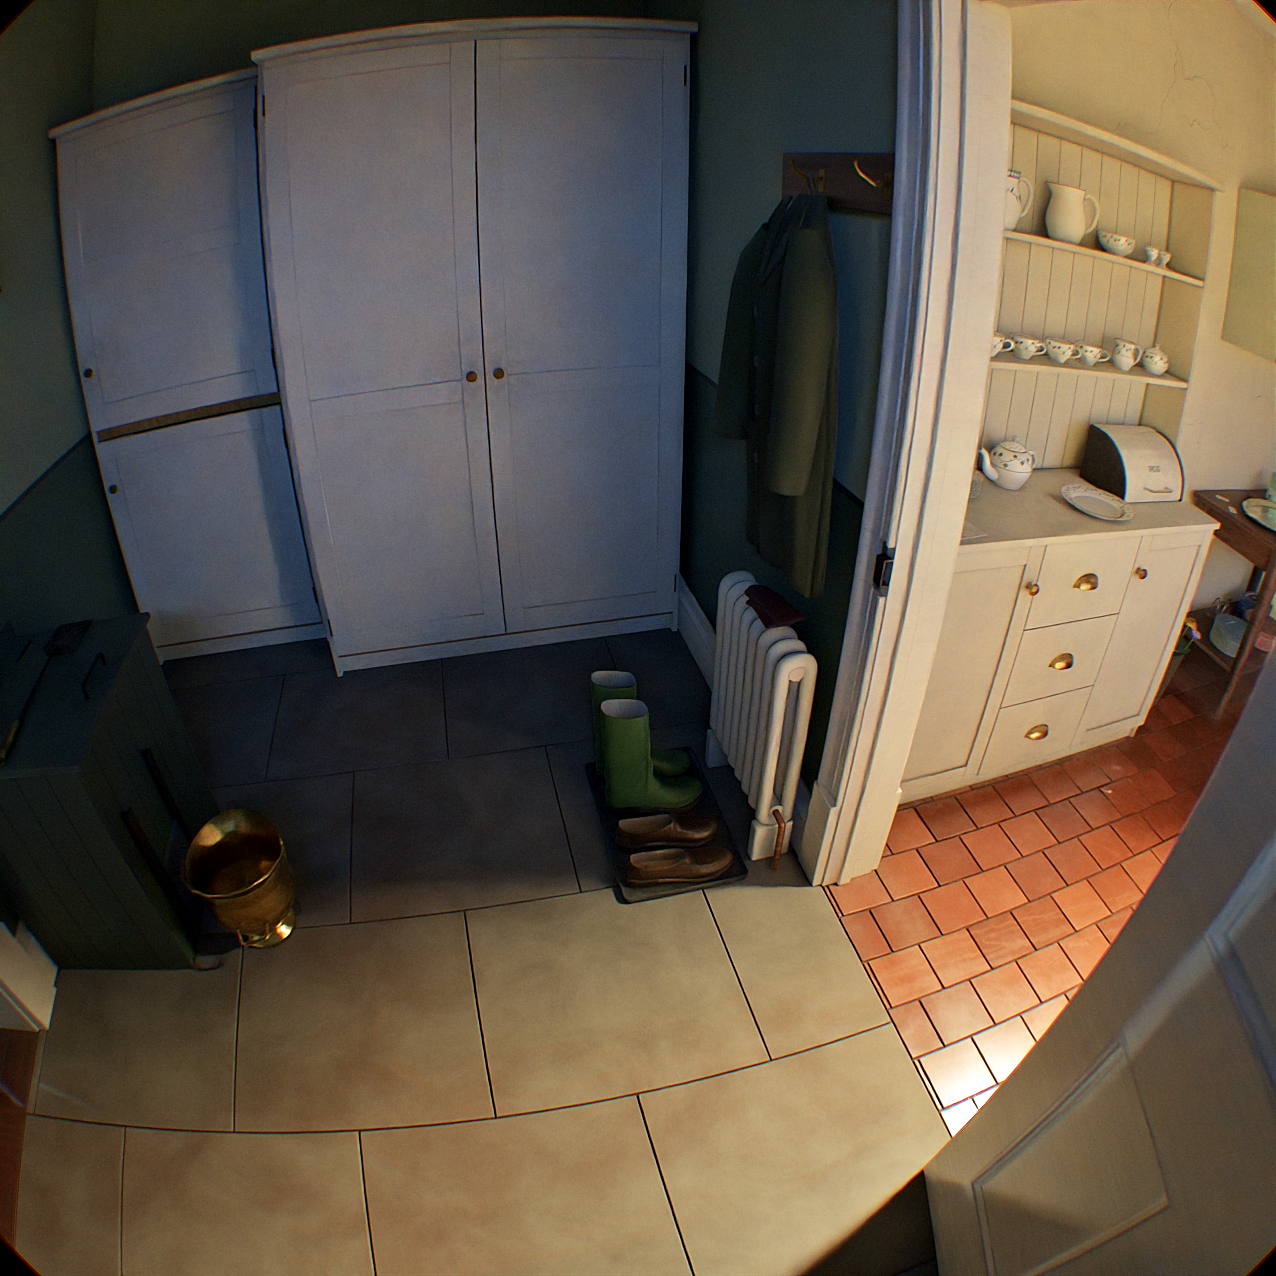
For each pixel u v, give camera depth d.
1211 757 2.301
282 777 2.272
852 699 1.677
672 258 2.216
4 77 1.177
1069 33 1.438
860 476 1.521
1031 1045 1.492
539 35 1.746
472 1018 1.621
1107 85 1.543
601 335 2.310
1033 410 2.053
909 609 1.502
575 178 2.017
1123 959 0.758
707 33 1.780
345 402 2.201
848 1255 1.116
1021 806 2.178
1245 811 0.573
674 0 1.956
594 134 1.952
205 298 2.104
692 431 2.572
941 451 1.322
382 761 2.359
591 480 2.569
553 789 2.280
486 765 2.361
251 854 1.816
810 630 1.873
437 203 1.958
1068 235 1.624
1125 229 1.778
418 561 2.563
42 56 1.346
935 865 2.006
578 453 2.506
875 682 1.603
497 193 1.980
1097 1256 0.606
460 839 2.100
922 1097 1.419
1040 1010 1.572
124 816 1.428
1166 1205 0.520
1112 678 2.173
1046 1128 0.856
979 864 1.998
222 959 1.677
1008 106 0.995
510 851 2.070
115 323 2.032
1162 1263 0.480
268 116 1.651
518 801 2.234
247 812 1.786
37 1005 1.354
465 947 1.793
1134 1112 0.662
